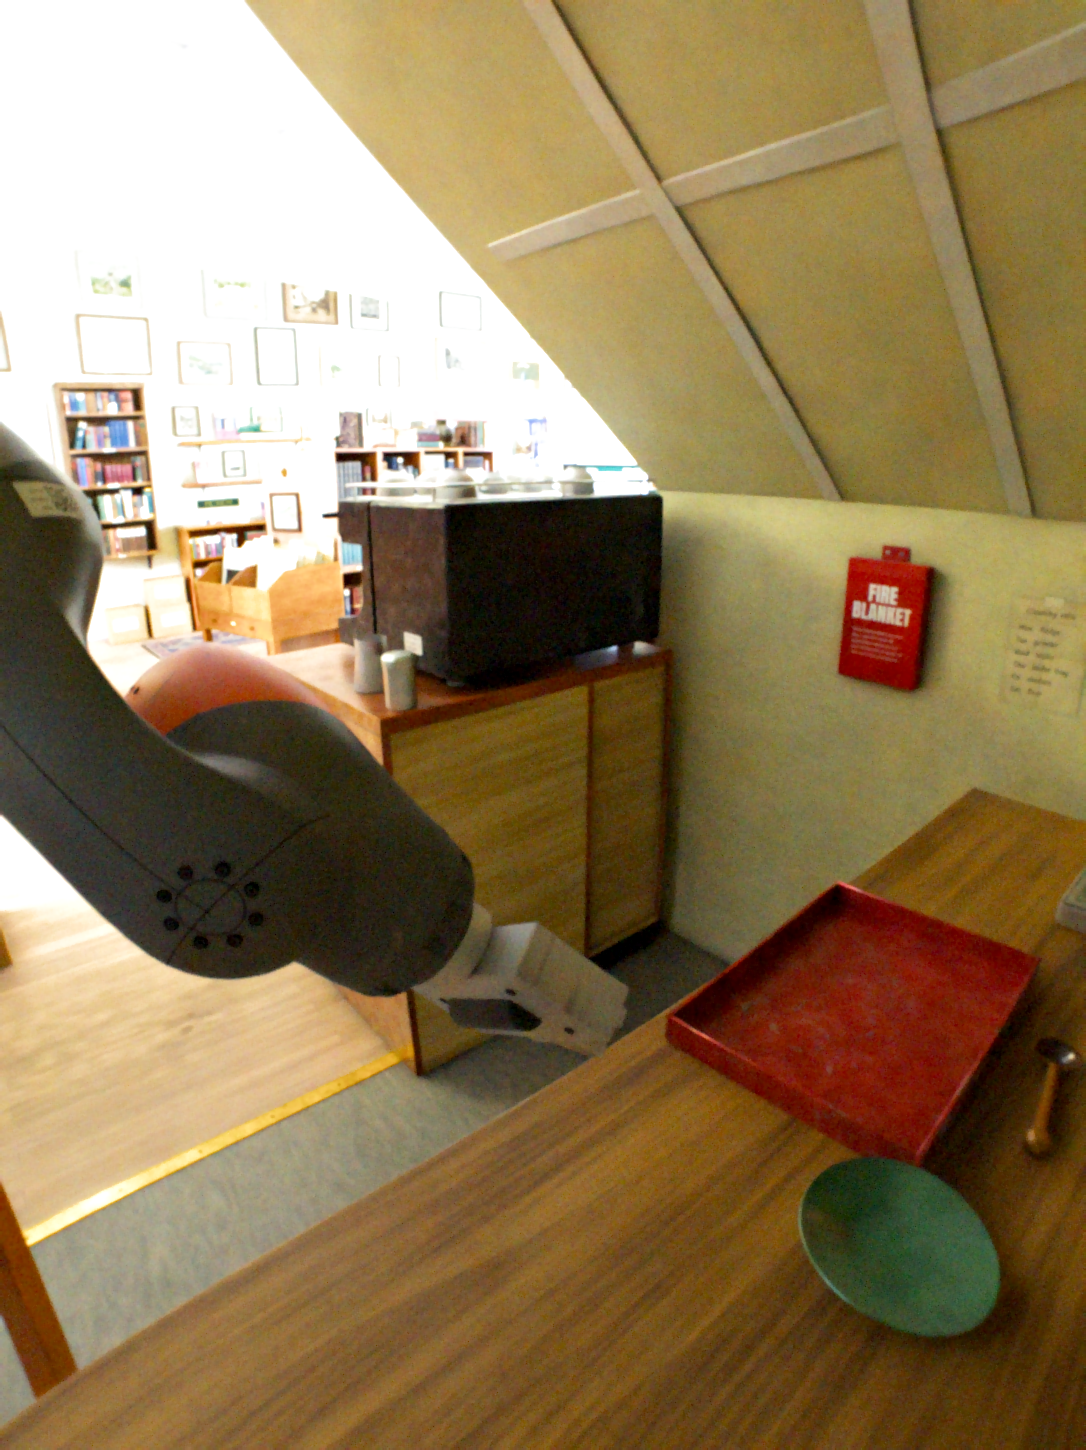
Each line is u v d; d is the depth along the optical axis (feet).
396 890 1.170
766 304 3.801
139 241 18.822
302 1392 1.146
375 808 1.169
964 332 3.273
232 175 15.784
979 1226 1.352
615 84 2.985
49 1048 5.662
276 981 6.678
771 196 3.151
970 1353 1.192
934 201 2.766
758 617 5.926
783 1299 1.296
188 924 0.939
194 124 13.297
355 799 1.128
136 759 0.886
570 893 6.239
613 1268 1.370
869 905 2.524
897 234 3.007
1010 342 3.202
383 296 15.081
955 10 2.198
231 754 1.002
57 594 0.914
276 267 12.858
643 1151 1.651
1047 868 2.809
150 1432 1.093
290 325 22.260
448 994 1.446
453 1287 1.331
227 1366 1.180
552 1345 1.226
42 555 0.919
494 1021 1.341
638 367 4.910
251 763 0.996
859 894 2.545
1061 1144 1.591
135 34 10.565
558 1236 1.441
